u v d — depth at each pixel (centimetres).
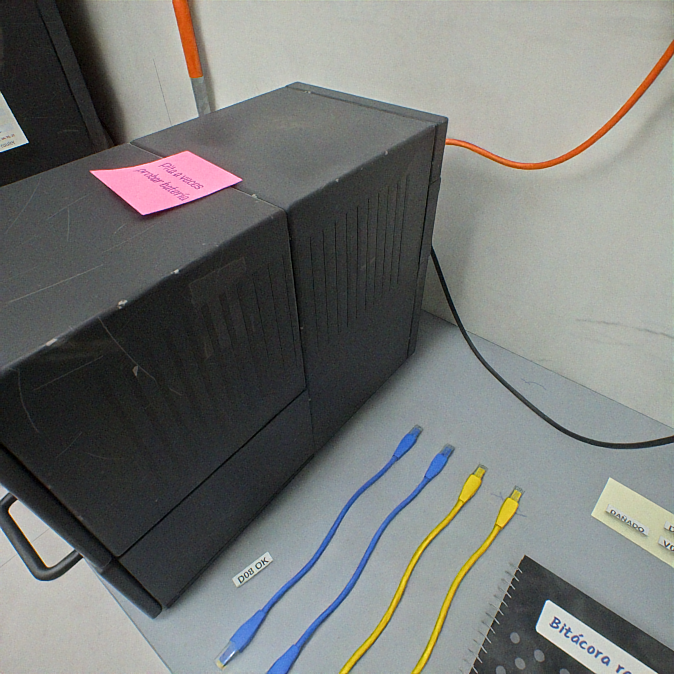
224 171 33.1
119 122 100.8
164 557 36.0
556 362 60.9
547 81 43.3
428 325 67.7
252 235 27.8
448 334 66.3
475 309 64.9
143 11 74.9
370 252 40.1
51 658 75.6
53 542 89.3
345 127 39.1
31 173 84.1
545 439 53.4
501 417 55.7
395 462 51.6
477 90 47.9
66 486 25.1
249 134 38.4
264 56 63.8
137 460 28.6
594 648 37.5
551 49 41.7
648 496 48.1
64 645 76.9
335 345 42.8
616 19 37.6
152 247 26.3
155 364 26.2
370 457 52.1
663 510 46.9
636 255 46.9
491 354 63.3
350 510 47.7
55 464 23.9
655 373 52.8
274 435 41.3
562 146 45.6
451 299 62.3
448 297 62.1
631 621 40.0
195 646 39.3
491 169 51.7
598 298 52.1
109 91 96.1
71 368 22.1
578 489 48.9
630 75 39.1
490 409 56.6
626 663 36.8
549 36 41.2
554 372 60.7
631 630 38.4
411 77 51.7
